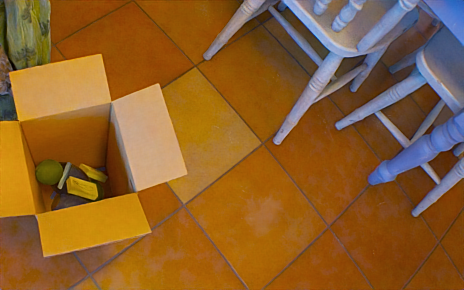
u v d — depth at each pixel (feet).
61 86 2.964
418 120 4.435
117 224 2.630
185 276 3.925
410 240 3.978
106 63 4.633
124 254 3.996
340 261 3.934
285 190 4.176
